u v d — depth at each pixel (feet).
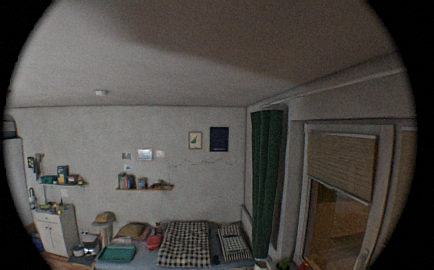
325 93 3.388
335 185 3.524
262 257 5.053
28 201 8.898
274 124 4.774
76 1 1.201
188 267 6.613
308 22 1.565
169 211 9.514
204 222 9.322
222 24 1.698
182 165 9.400
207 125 9.346
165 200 9.464
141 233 8.642
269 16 1.525
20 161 8.557
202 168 9.471
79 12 1.363
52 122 8.849
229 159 9.525
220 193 9.612
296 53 2.339
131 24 1.660
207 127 9.352
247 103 8.129
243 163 9.582
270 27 1.717
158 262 6.441
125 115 9.072
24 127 8.745
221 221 9.715
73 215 9.030
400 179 2.120
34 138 8.828
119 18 1.538
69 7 1.258
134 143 9.187
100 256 6.745
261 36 1.919
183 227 8.802
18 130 8.724
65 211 8.408
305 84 4.090
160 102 8.083
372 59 2.246
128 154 9.200
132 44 2.123
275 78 3.706
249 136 8.864
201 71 3.306
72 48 2.097
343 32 1.661
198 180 9.499
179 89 5.037
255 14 1.507
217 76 3.640
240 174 9.610
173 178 9.416
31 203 8.537
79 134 8.985
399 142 2.234
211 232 9.077
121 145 9.154
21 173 8.573
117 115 9.048
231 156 9.521
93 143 9.059
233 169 9.571
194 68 3.130
